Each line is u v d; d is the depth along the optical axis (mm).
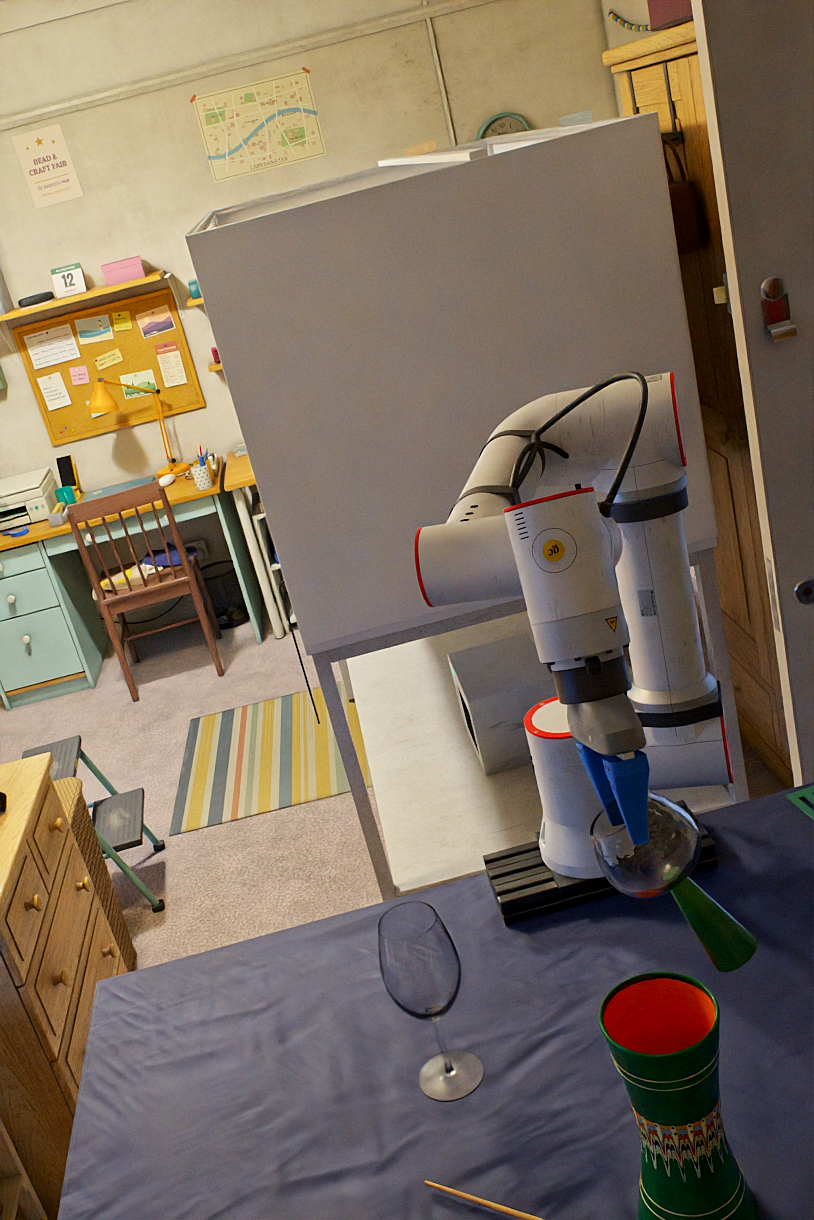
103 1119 1445
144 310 5162
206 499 4905
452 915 1650
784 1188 1137
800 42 1874
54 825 2518
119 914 3166
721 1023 1349
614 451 1405
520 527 985
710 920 1001
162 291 5138
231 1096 1428
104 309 5140
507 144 3584
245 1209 1267
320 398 2392
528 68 4993
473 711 3155
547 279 2360
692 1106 1032
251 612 5095
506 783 3167
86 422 5302
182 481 5116
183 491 4942
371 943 1636
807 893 1516
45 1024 2201
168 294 5145
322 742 4143
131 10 4771
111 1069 1525
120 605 4795
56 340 5167
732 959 1001
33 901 2243
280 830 3670
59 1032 2263
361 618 2564
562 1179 1207
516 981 1495
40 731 4849
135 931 3352
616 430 1395
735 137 1914
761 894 1536
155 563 4756
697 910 1002
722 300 2064
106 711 4875
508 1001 1465
